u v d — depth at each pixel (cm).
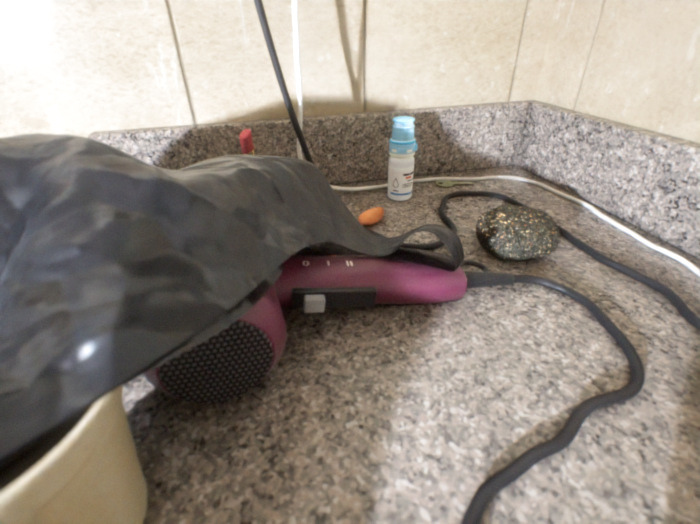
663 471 17.7
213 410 21.0
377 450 18.8
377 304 28.5
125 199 16.8
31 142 19.0
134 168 17.9
